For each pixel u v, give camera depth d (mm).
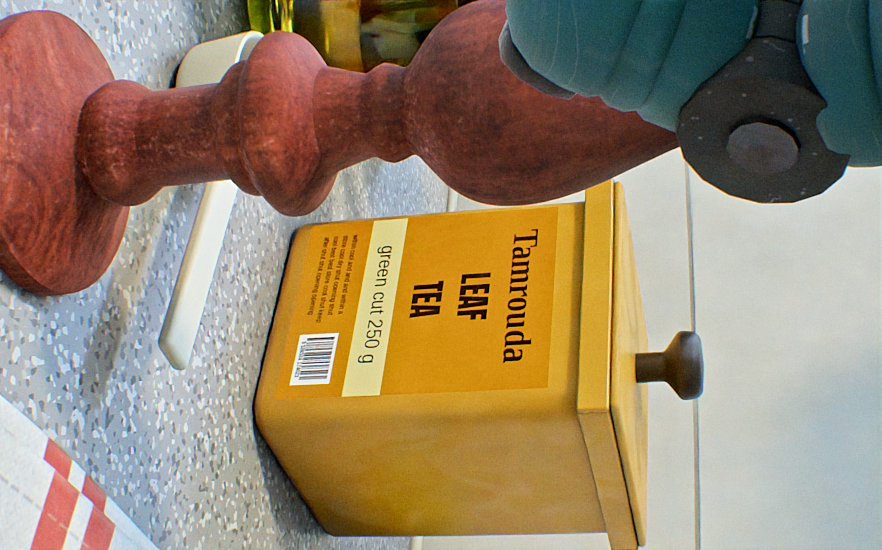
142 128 291
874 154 91
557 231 457
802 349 648
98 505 326
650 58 92
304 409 433
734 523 601
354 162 289
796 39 91
